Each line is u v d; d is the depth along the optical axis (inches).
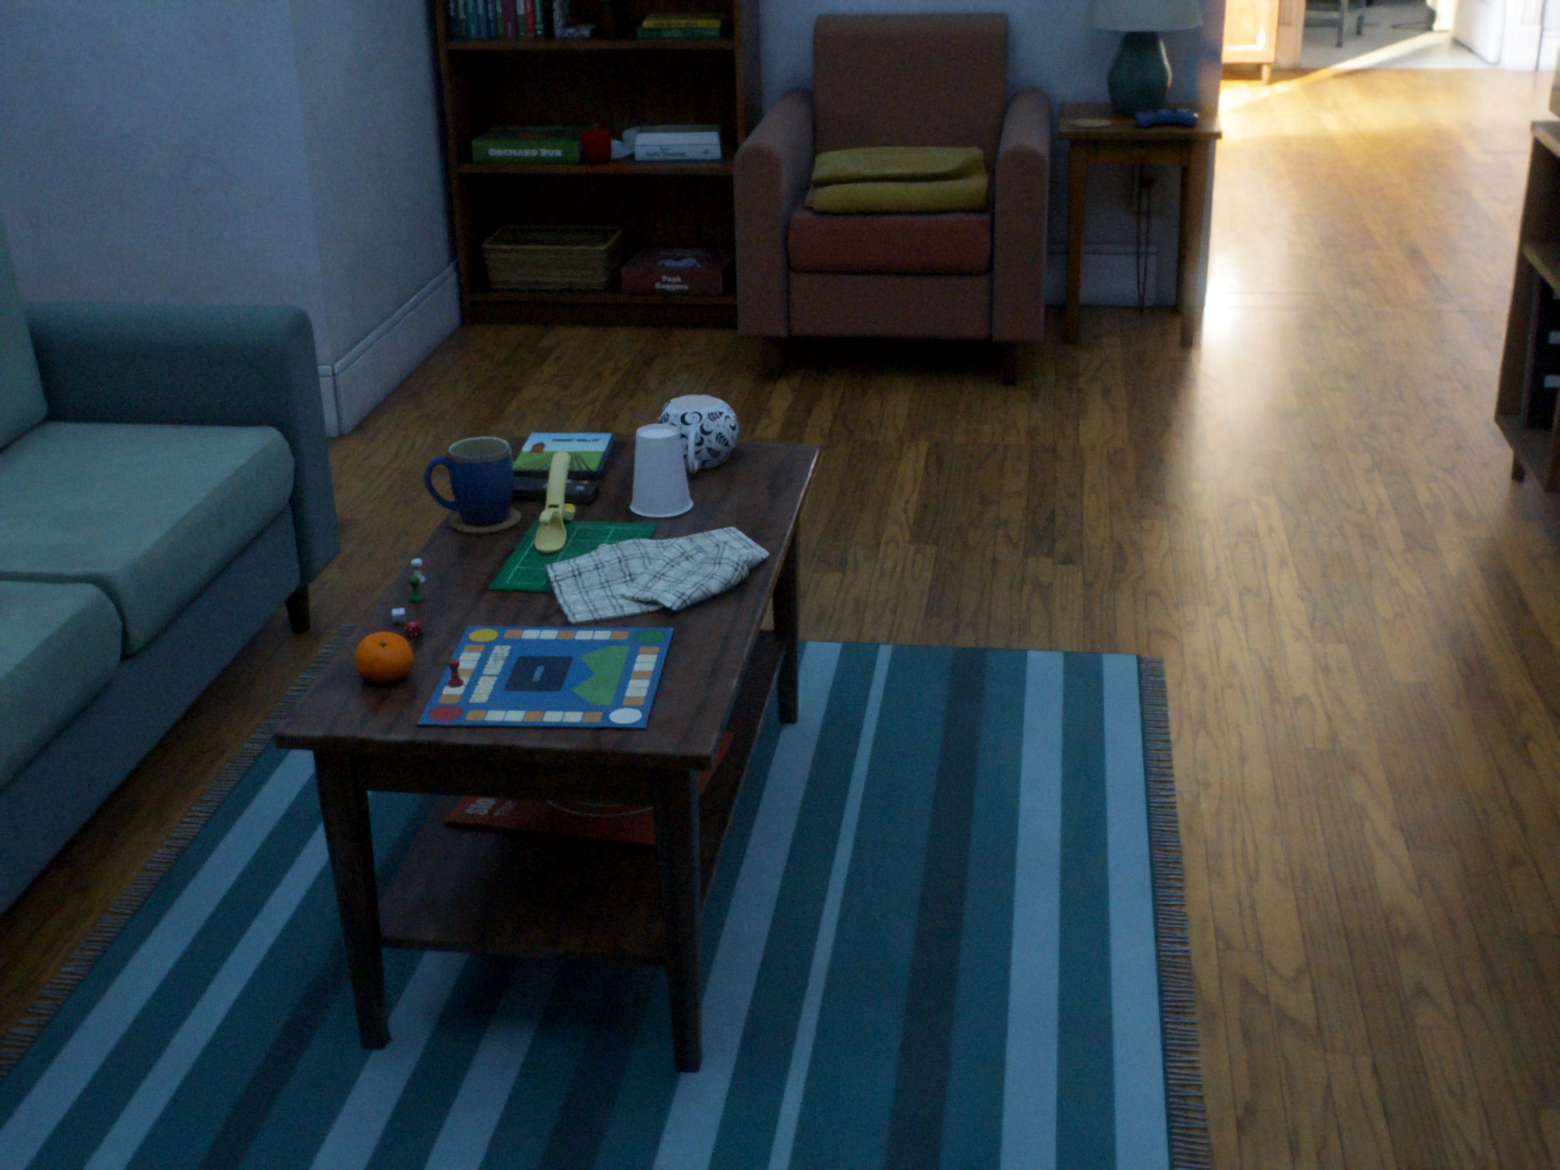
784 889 105.62
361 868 89.03
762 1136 87.11
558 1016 95.61
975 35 194.26
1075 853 108.31
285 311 128.63
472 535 105.66
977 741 120.51
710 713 85.86
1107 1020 94.31
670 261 207.69
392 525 156.51
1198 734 121.18
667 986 97.69
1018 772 116.83
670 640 92.62
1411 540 148.88
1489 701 124.34
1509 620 135.36
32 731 97.65
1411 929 101.20
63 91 167.58
